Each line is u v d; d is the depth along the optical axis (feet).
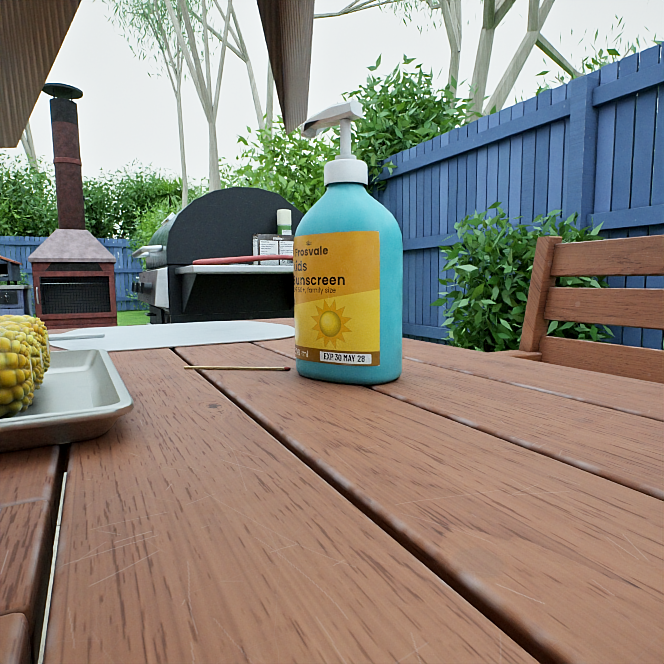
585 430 0.781
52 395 1.047
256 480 0.601
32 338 0.948
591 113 9.018
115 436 0.779
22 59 0.840
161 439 0.762
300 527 0.486
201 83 17.340
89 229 46.889
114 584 0.398
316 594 0.382
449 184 12.875
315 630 0.343
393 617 0.355
